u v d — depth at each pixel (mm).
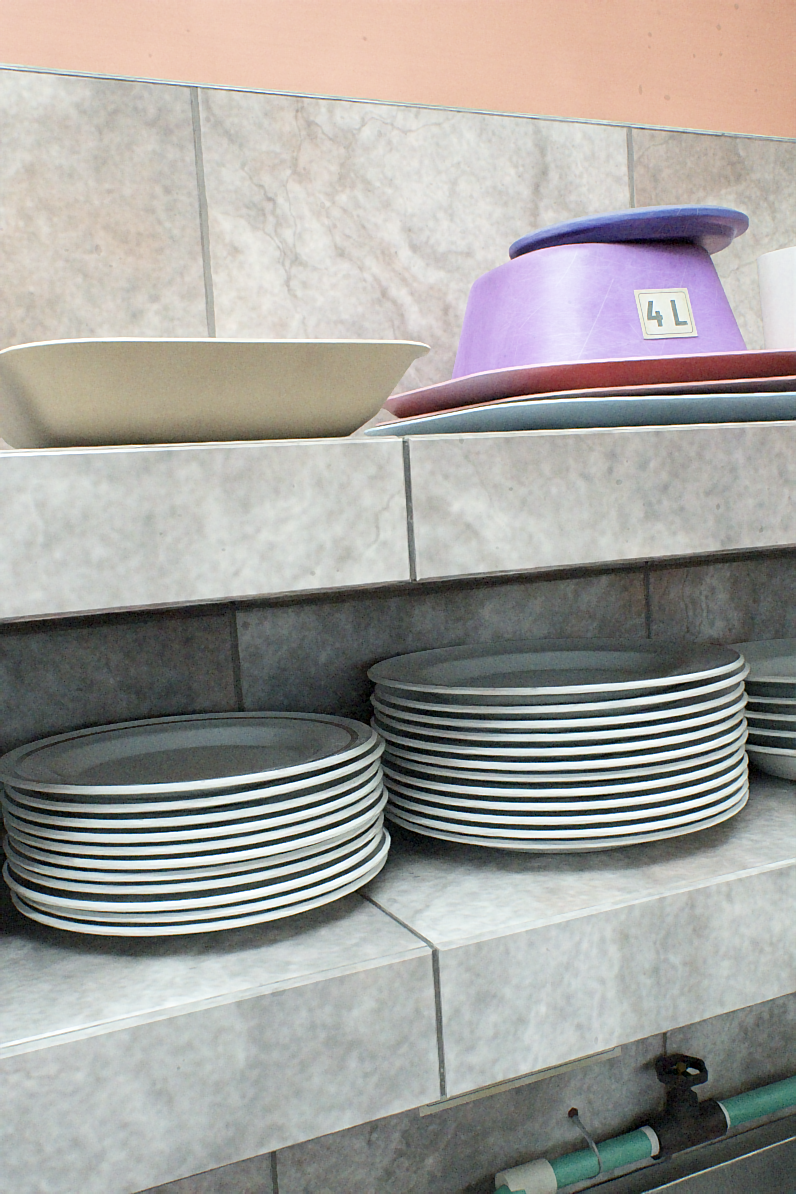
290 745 688
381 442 535
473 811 672
